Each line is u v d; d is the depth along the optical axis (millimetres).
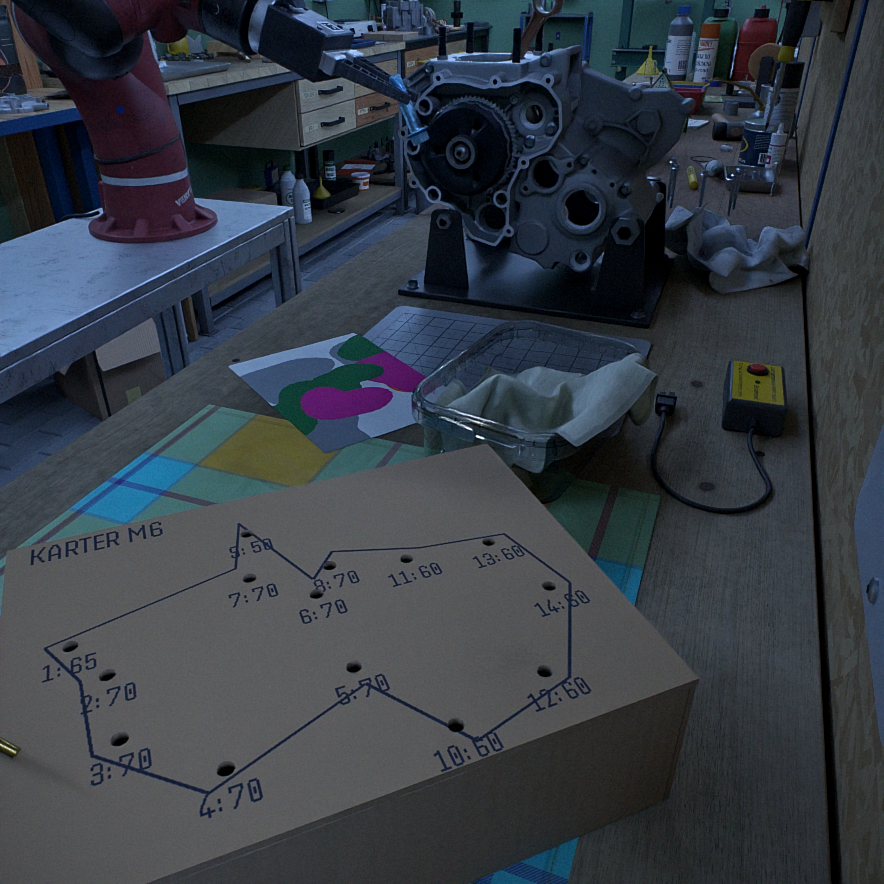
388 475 465
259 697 323
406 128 903
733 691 432
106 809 279
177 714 315
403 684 328
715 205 1340
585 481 609
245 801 282
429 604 370
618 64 4940
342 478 463
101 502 587
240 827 273
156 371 2520
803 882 341
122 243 1233
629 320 876
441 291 957
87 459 642
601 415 561
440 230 939
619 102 934
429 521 426
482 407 601
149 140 1203
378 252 1119
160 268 1127
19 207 2820
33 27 987
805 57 2320
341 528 421
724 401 694
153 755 299
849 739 382
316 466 629
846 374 589
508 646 347
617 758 336
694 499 590
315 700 321
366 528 421
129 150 1199
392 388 742
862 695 375
